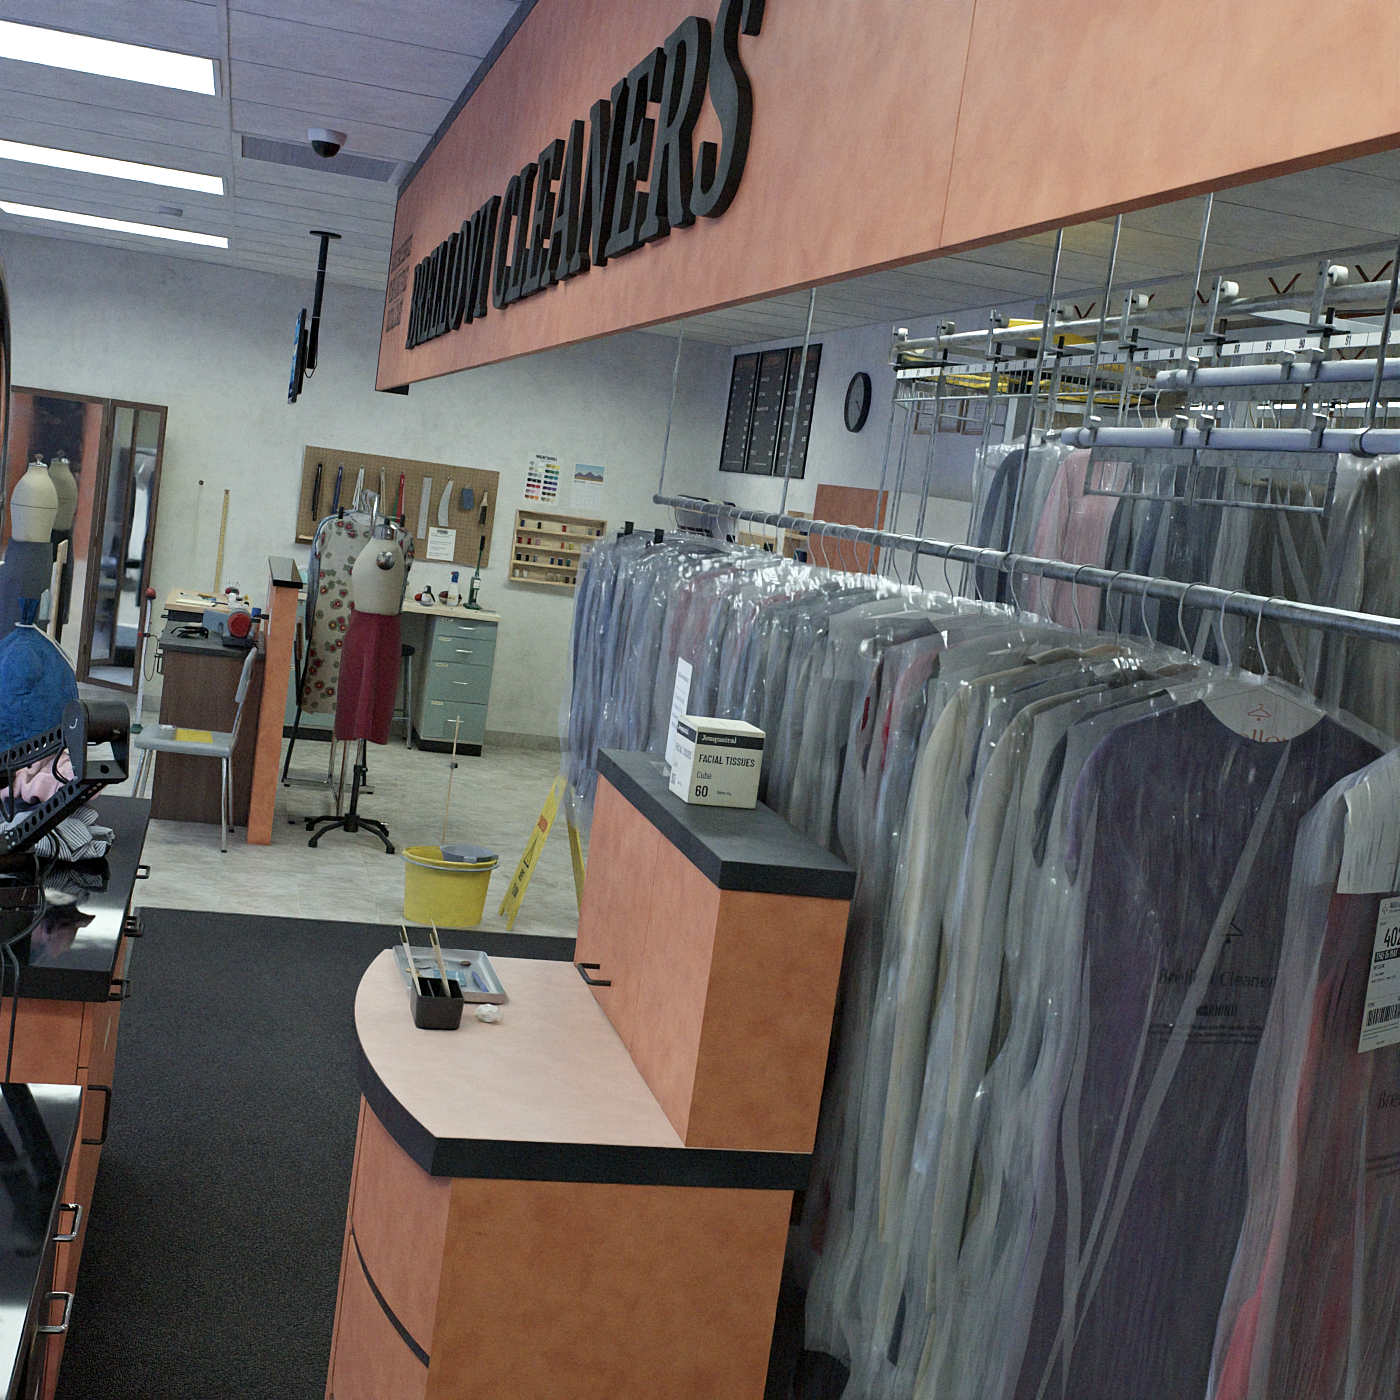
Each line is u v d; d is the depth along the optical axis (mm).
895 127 1449
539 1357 2554
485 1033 2945
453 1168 2484
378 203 7361
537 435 11942
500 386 11843
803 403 10447
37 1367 2426
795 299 8779
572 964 3428
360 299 11562
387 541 8402
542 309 3125
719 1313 2610
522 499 11970
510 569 11953
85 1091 3212
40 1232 2116
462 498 11817
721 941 2535
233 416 11476
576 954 3409
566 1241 2541
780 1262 2622
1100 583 2611
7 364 2997
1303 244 5402
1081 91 1120
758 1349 2633
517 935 7335
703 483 12248
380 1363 2662
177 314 11316
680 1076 2623
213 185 7504
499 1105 2626
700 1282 2597
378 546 8350
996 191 1234
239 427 11494
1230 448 2722
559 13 3302
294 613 8195
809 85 1696
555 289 3012
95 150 6977
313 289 11487
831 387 9999
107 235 10407
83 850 3816
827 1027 2590
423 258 5511
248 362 11454
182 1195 4453
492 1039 2920
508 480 11937
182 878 7502
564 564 12090
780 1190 2607
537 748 12214
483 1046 2879
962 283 7332
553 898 8051
